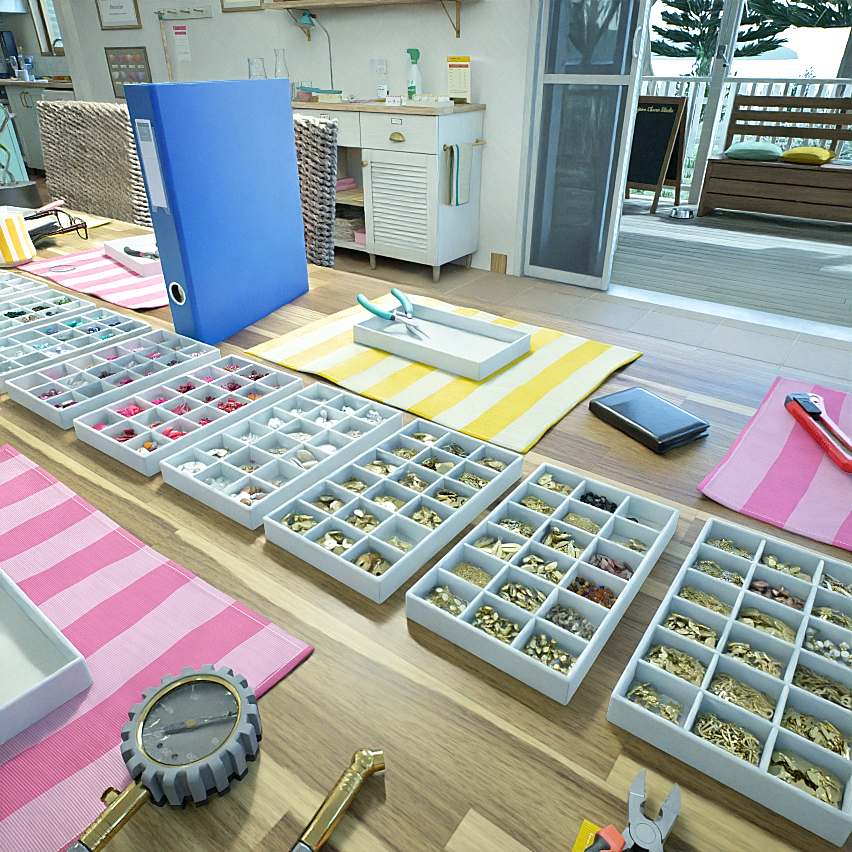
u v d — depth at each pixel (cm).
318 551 49.2
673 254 410.3
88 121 161.5
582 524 53.8
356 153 400.6
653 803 34.5
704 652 41.0
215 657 42.7
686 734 35.5
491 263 376.2
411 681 41.3
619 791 35.1
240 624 45.2
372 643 44.0
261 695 40.4
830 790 33.9
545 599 46.0
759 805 34.4
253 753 35.7
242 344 89.8
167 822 33.7
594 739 37.7
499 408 72.8
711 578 46.4
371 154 343.4
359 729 38.3
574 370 81.4
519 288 351.2
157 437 64.5
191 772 32.8
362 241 380.9
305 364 83.3
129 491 59.4
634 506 55.1
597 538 50.3
